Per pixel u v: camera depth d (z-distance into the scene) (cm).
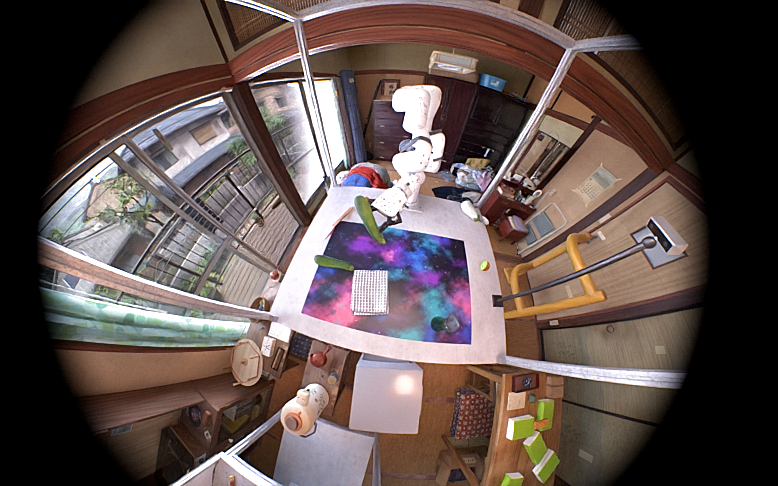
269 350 81.2
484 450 49.1
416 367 70.7
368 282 51.7
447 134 200.3
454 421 71.4
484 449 50.0
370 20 23.0
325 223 76.4
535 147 95.9
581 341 54.0
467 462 41.3
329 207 83.3
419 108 33.5
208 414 30.0
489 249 65.7
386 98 187.8
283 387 92.2
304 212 174.3
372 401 57.0
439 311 51.2
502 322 46.0
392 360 97.1
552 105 75.7
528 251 148.3
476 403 70.4
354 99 168.4
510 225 151.3
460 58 65.1
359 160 263.7
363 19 22.7
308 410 42.5
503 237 164.9
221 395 45.8
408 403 55.6
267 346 82.6
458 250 65.7
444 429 70.8
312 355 73.8
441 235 70.7
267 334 91.1
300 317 50.7
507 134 157.8
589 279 38.7
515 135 163.5
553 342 82.5
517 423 29.3
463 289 55.3
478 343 43.1
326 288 57.3
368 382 63.1
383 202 47.3
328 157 73.6
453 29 20.9
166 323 36.2
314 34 27.6
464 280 57.4
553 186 105.3
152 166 25.5
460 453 52.2
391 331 48.2
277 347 86.5
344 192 90.8
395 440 69.0
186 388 32.5
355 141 229.0
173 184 39.1
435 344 44.8
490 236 181.3
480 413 65.0
